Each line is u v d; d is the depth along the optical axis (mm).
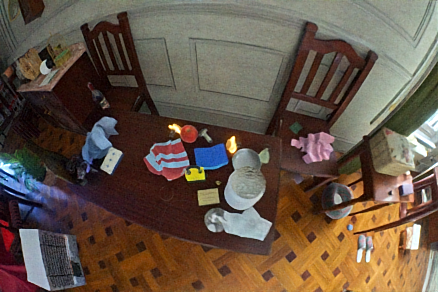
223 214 486
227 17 693
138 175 537
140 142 600
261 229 466
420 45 337
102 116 658
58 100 774
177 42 868
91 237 965
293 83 857
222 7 634
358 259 917
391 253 874
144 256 968
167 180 536
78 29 712
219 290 884
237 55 893
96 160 551
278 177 556
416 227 787
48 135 1410
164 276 908
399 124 611
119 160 551
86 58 906
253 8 605
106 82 1096
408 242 759
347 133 1235
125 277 854
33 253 408
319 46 642
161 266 945
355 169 1195
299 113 1075
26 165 756
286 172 1343
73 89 875
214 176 551
